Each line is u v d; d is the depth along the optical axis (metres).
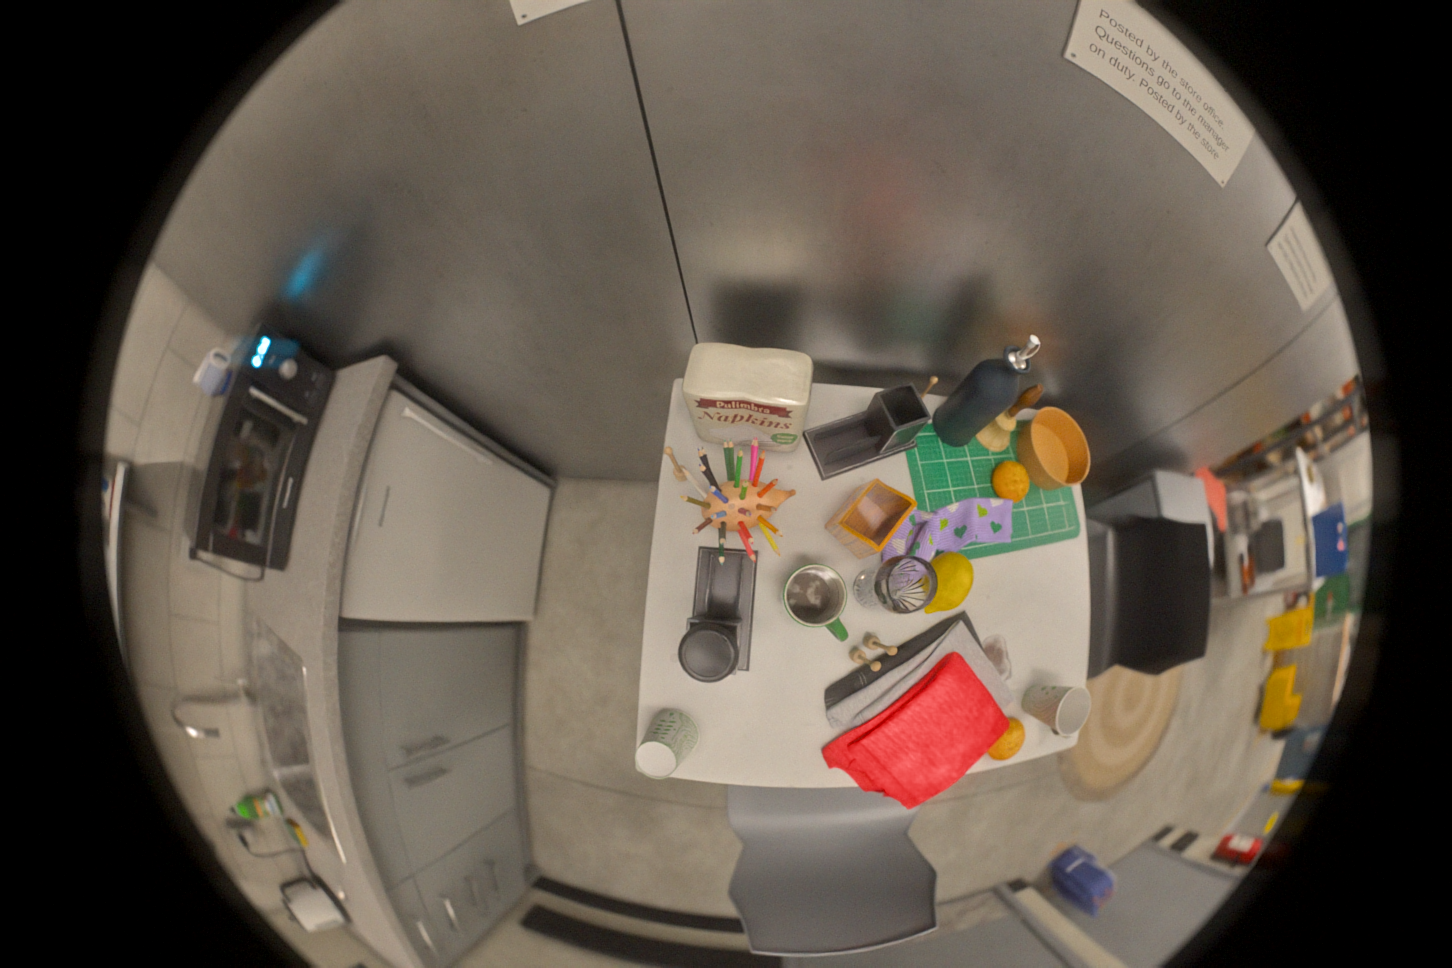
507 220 0.335
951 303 0.437
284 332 0.394
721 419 0.514
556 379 0.716
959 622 0.497
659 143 0.264
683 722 0.480
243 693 0.293
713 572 0.555
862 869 0.534
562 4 0.097
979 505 0.559
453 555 0.837
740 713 0.507
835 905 0.439
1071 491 0.558
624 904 0.911
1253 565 0.825
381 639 0.571
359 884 0.223
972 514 0.544
